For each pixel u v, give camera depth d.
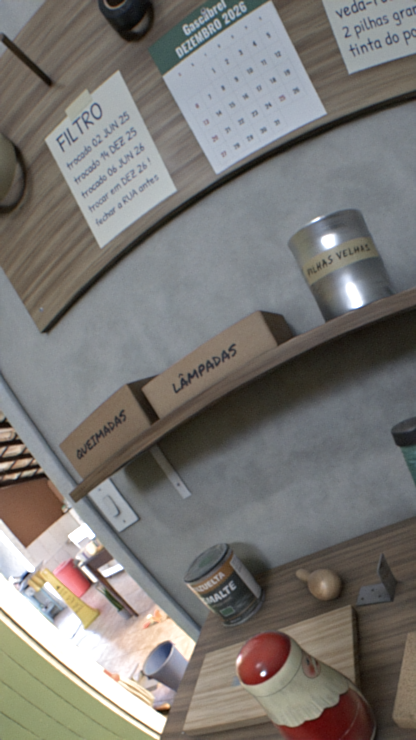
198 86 0.193
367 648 0.439
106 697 1.189
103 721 1.096
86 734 0.998
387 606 0.484
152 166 0.250
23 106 0.160
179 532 0.652
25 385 0.426
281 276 0.386
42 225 0.264
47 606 4.666
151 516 0.626
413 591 0.486
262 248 0.358
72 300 0.350
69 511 5.306
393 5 0.146
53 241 0.283
